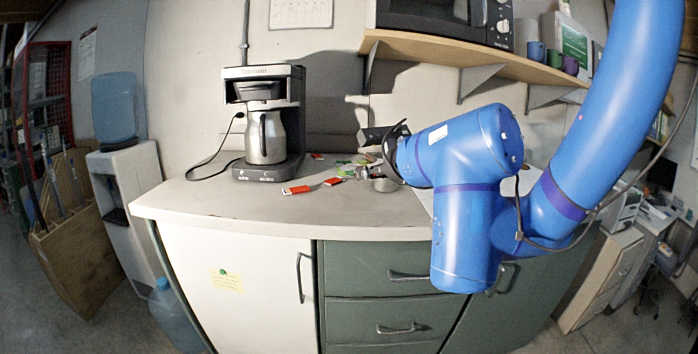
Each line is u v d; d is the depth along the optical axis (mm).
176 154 1073
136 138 901
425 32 570
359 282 549
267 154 689
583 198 184
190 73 945
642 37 62
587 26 771
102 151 749
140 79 939
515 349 748
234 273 595
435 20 553
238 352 758
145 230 919
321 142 1029
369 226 481
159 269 989
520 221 248
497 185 269
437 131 321
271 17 870
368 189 667
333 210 543
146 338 778
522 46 700
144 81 944
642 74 78
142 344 731
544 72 580
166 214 477
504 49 568
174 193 570
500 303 600
